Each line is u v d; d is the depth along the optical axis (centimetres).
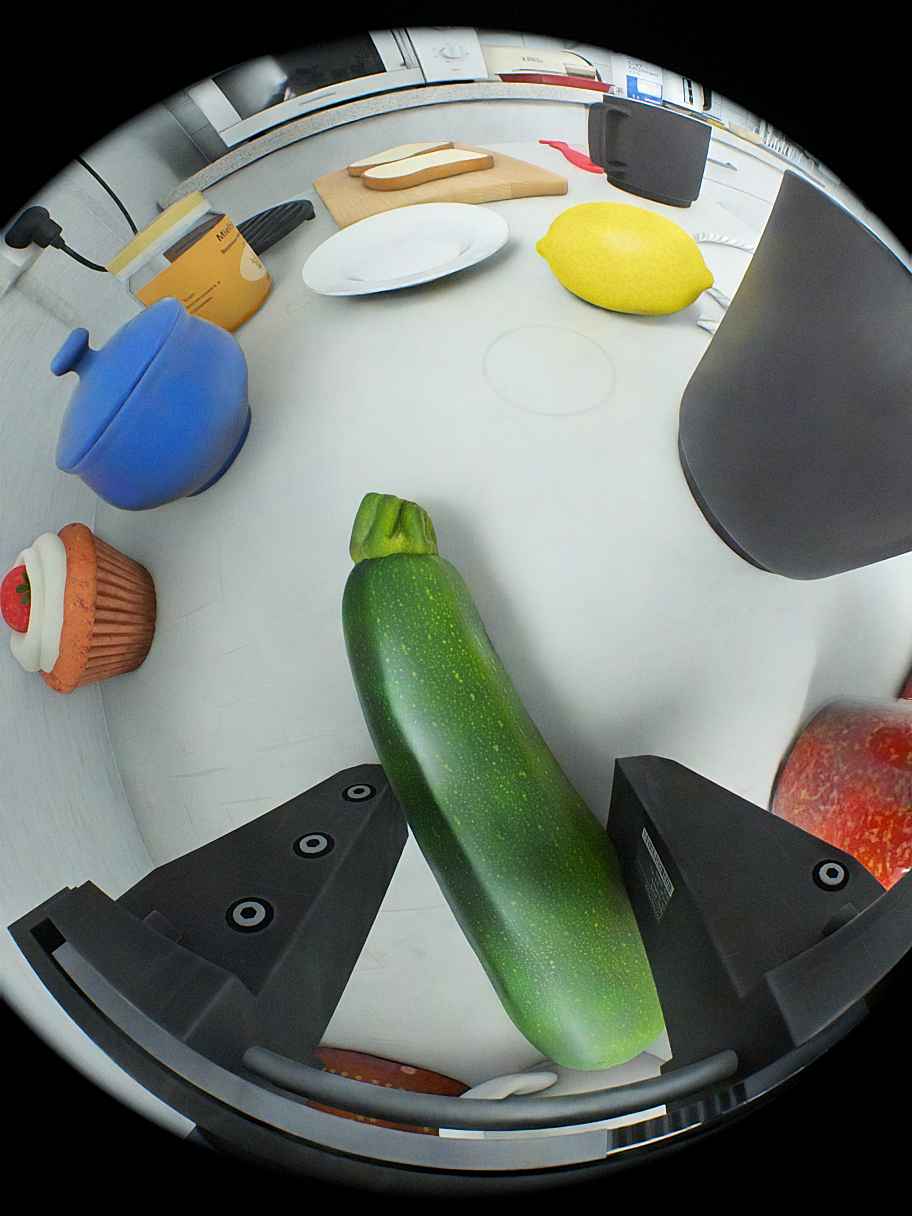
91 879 8.5
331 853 5.5
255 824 6.2
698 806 5.5
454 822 6.6
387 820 7.8
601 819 9.6
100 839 10.5
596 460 10.7
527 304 11.8
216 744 12.2
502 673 8.4
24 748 8.2
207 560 13.0
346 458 12.3
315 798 7.5
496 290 12.2
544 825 6.5
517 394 11.4
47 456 11.8
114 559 11.2
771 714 8.8
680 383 10.4
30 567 7.1
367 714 8.0
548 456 11.0
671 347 10.5
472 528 11.2
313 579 12.0
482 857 6.3
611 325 11.1
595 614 10.3
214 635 12.6
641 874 5.4
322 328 13.5
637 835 6.1
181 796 12.3
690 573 9.9
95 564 9.4
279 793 11.5
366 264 13.2
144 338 6.4
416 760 7.0
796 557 6.7
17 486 9.5
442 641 7.5
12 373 6.7
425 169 11.6
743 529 7.9
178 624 13.0
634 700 9.8
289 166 19.4
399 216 12.3
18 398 8.0
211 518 13.2
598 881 6.1
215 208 21.5
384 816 7.7
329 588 11.8
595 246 7.4
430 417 11.9
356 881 5.7
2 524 8.6
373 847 6.7
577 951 5.2
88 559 9.1
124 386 6.5
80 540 9.1
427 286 12.8
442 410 11.8
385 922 10.3
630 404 10.7
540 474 11.0
